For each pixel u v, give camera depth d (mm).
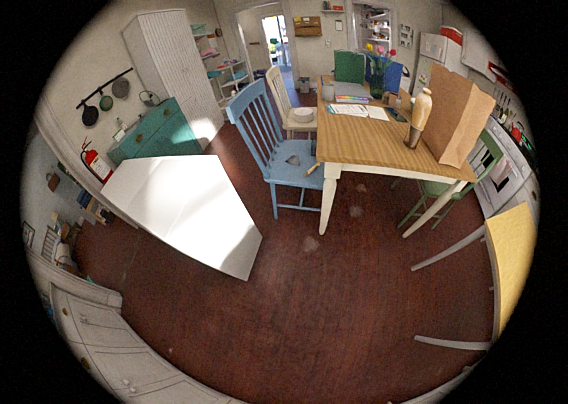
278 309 846
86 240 1471
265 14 2346
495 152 242
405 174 501
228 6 1344
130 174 667
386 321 647
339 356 583
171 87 1172
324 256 1008
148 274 1058
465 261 627
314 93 2637
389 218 1063
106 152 841
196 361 606
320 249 1041
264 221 1236
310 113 1115
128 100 921
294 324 773
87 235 1546
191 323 805
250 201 1367
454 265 664
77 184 1229
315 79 2662
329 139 531
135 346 447
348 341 637
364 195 1222
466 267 594
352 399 319
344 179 1348
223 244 681
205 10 1203
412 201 1094
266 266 1030
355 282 863
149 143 1034
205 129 1914
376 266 888
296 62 2401
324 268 961
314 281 922
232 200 717
